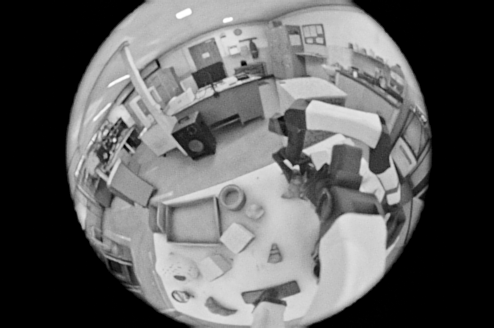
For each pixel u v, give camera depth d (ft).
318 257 0.705
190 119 4.383
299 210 1.164
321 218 0.328
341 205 0.247
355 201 0.249
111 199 5.949
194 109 4.929
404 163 1.484
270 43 7.740
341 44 2.912
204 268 0.719
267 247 0.980
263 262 0.865
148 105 3.494
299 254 0.828
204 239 1.147
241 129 6.462
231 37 7.751
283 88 2.619
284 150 1.304
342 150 0.462
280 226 1.107
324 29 3.011
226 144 5.975
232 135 6.320
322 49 4.580
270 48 8.348
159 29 1.918
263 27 7.287
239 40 8.177
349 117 0.547
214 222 1.289
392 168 0.388
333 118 0.643
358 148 0.396
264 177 1.566
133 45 1.494
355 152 0.398
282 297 0.450
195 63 8.855
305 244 0.885
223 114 5.623
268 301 0.303
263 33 7.913
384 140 0.346
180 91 8.885
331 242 0.201
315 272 0.529
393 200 0.389
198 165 5.532
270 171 1.601
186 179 5.141
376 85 2.208
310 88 2.337
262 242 1.032
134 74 2.202
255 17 5.234
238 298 0.527
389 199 0.451
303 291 0.452
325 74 5.938
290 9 3.117
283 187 1.405
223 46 8.362
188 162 5.875
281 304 0.260
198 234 1.201
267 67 11.308
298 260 0.781
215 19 4.029
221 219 1.313
